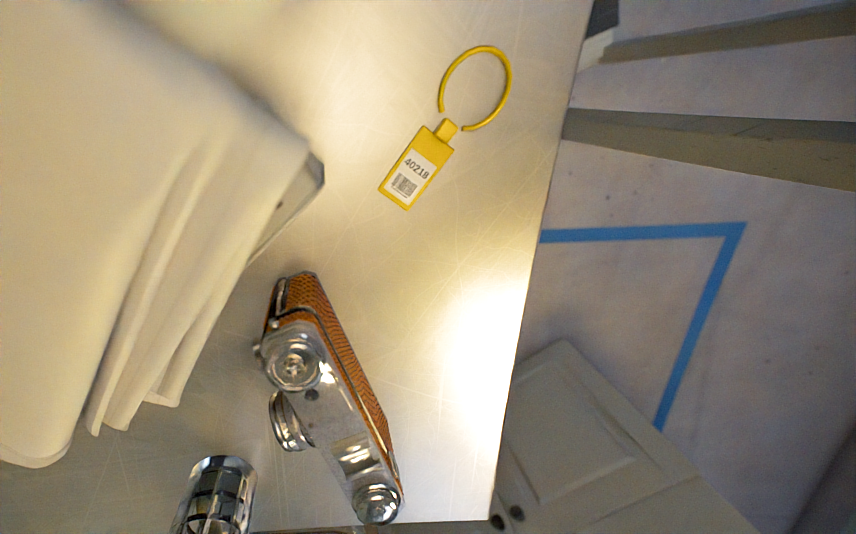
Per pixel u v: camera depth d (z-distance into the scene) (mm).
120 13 109
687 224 1231
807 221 1248
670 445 977
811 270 1313
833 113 1131
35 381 186
